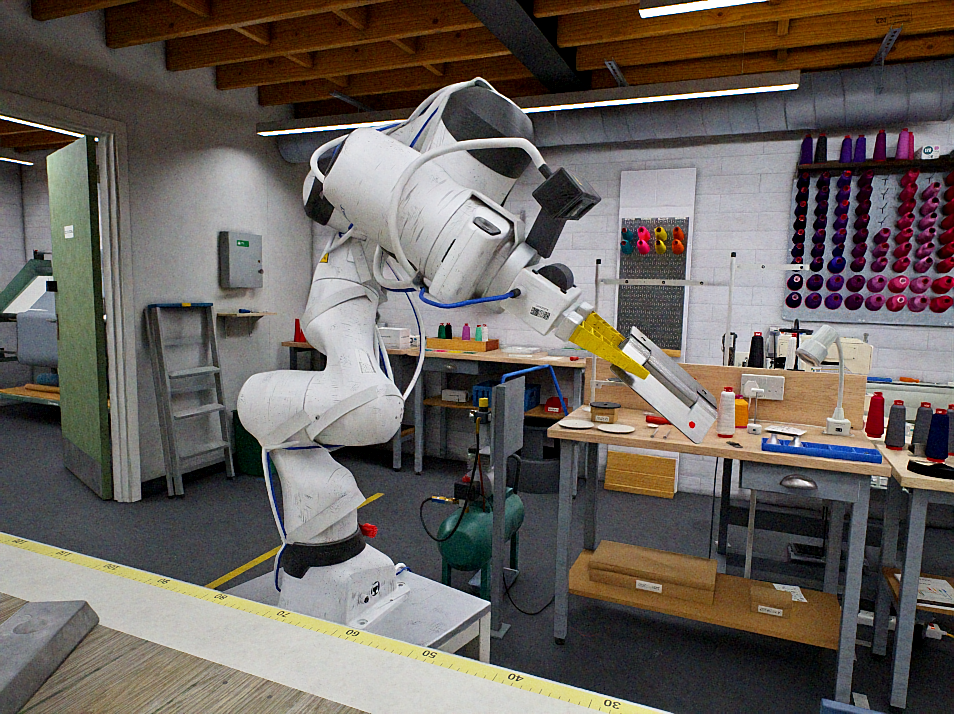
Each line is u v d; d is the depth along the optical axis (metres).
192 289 3.948
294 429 0.915
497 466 2.287
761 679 2.112
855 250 3.450
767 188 3.708
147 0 3.183
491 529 2.504
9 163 6.152
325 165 0.935
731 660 2.217
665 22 2.954
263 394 0.927
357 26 3.111
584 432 2.138
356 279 0.990
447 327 4.475
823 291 3.649
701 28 2.918
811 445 1.966
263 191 4.458
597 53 3.449
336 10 2.935
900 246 3.347
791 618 2.121
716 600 2.233
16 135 5.920
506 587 2.489
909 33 2.927
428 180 0.526
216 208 4.080
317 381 0.925
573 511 3.664
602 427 2.180
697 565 2.329
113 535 3.166
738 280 3.817
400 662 0.675
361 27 3.122
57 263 4.043
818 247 3.464
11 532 3.173
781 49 3.275
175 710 0.590
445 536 2.477
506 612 2.507
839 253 3.495
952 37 3.143
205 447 3.903
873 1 2.635
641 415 2.452
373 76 3.992
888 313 3.517
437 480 4.187
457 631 0.981
